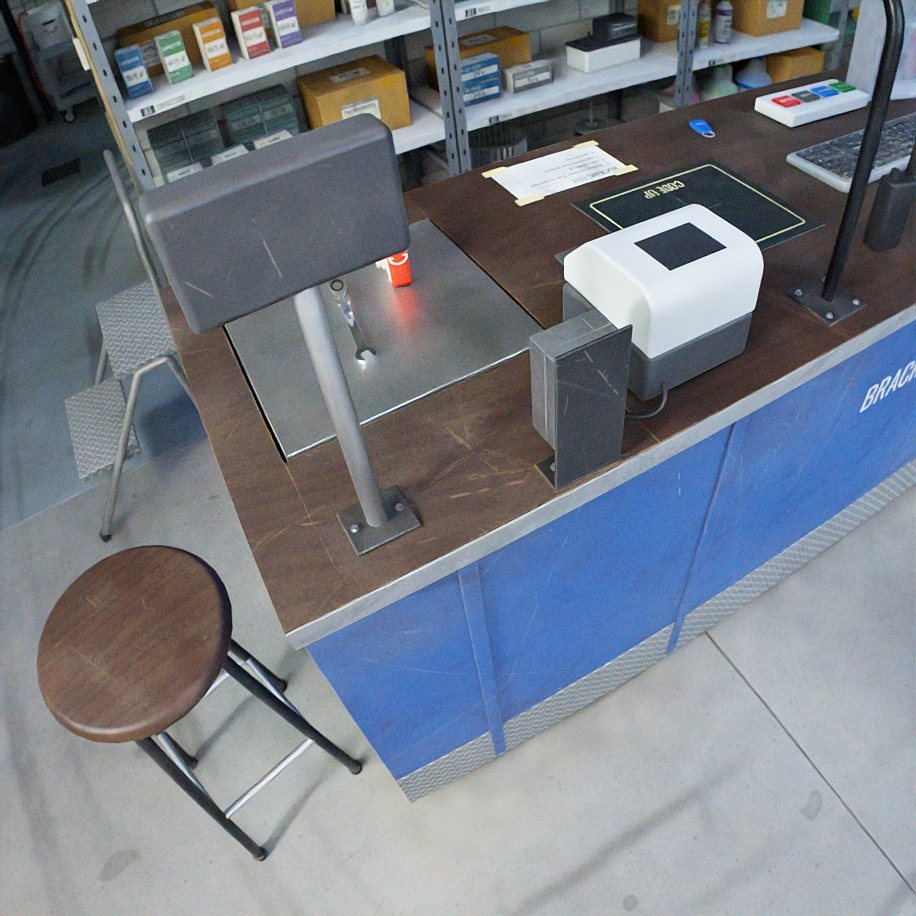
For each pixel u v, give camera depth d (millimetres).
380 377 847
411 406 814
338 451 780
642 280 677
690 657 1497
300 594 665
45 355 2488
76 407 1902
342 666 795
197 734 1486
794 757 1320
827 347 811
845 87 1249
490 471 740
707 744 1366
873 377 1020
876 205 891
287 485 755
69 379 2369
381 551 689
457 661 932
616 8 2619
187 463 2033
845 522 1465
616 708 1443
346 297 947
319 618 647
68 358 2454
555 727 1431
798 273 911
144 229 3030
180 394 2239
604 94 2907
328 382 551
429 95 2419
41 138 4175
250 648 1621
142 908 1236
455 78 2097
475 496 721
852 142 1117
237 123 2111
